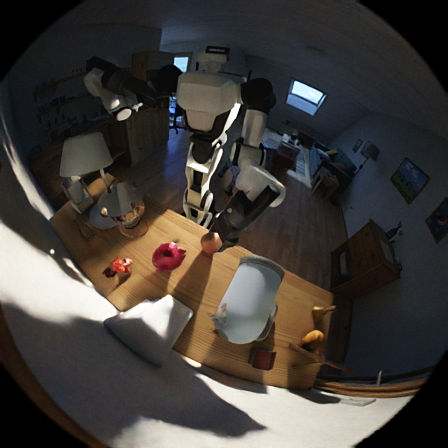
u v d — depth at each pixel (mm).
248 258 426
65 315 104
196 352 329
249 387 232
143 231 540
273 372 307
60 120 894
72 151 255
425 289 370
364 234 1241
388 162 1359
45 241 230
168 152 2547
